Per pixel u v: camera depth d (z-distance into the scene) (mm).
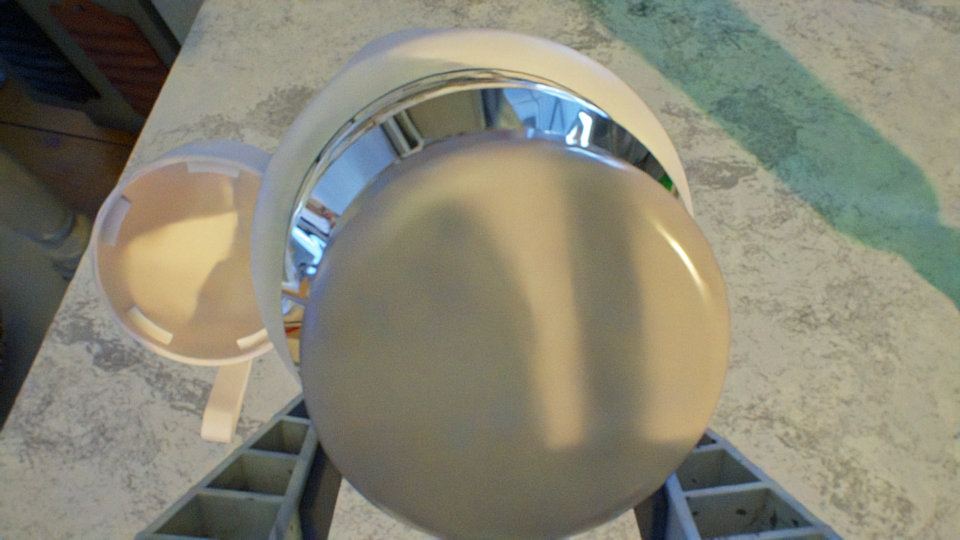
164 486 405
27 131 1630
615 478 79
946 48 463
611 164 71
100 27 1185
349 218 73
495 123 83
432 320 72
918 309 401
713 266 75
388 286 70
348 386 73
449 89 88
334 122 98
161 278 252
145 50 1229
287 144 99
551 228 71
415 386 73
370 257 69
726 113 460
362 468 75
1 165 980
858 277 411
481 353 73
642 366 76
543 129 84
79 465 414
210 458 408
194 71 516
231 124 495
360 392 73
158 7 1093
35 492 411
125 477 409
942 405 380
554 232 71
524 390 75
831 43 472
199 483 102
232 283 265
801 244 422
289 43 517
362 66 98
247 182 260
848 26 476
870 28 474
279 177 100
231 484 107
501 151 69
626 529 373
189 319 247
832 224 425
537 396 75
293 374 109
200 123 498
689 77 473
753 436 384
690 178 445
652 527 102
